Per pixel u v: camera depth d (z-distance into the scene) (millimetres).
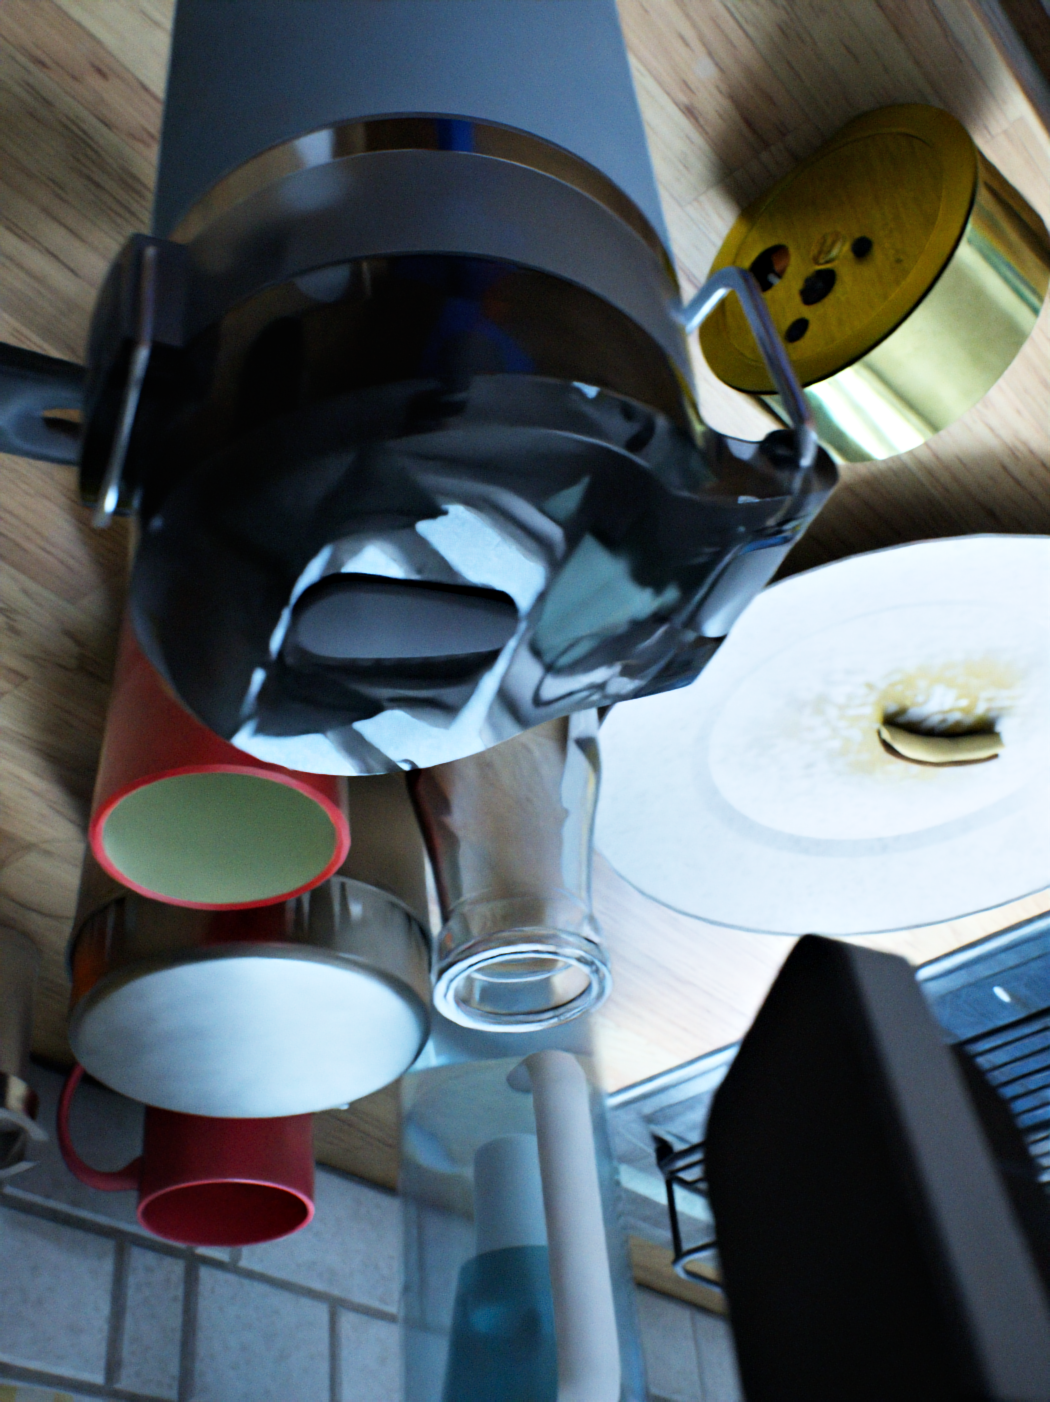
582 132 221
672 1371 1125
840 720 643
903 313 393
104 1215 797
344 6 227
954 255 390
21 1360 724
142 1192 728
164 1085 630
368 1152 935
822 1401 89
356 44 220
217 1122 729
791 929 735
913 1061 97
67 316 469
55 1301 752
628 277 207
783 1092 105
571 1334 614
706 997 824
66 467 514
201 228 211
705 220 462
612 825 661
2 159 429
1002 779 685
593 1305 622
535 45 229
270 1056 619
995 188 401
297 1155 740
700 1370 1158
